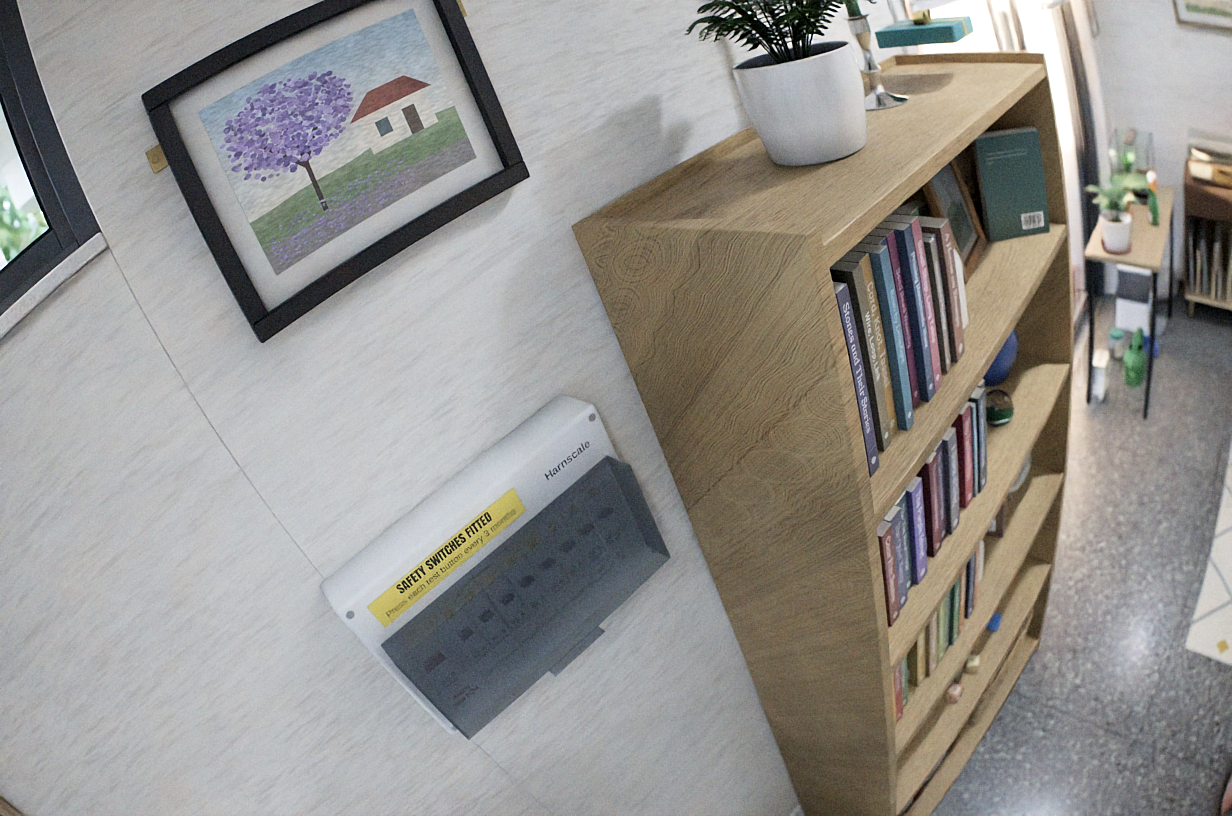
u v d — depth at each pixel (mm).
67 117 398
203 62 456
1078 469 2209
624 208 791
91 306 463
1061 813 1281
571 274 791
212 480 575
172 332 523
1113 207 2103
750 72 673
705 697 1161
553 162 740
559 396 807
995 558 1260
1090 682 1549
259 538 618
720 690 1186
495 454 752
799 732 1213
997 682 1565
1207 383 2165
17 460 432
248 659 627
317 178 570
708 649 1128
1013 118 986
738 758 1304
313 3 521
